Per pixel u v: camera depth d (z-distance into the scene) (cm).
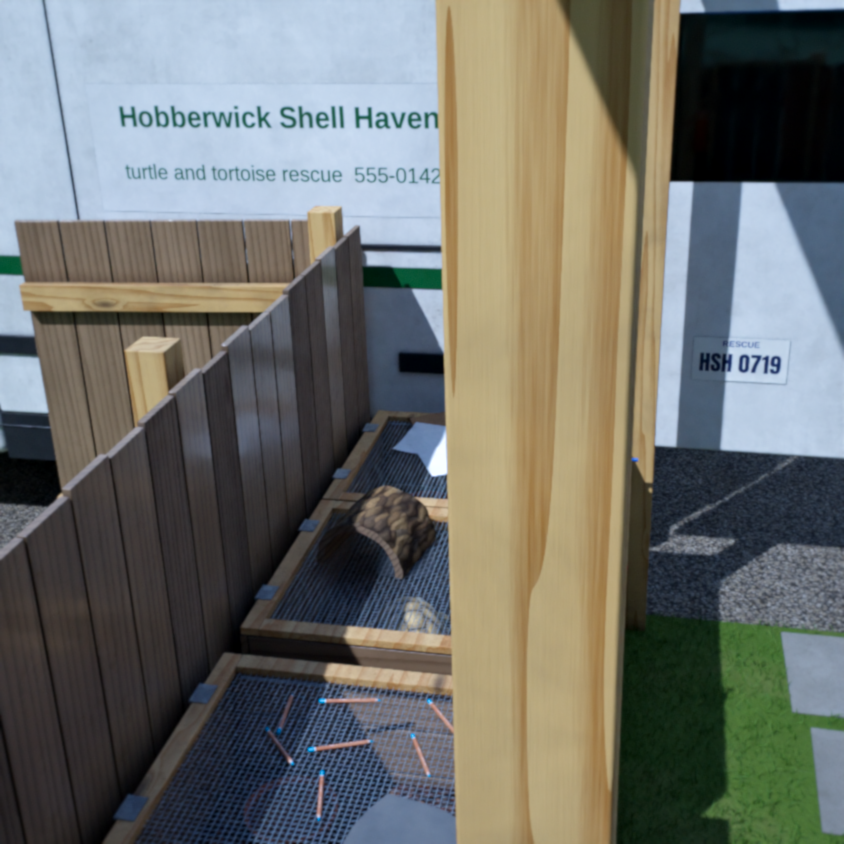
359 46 354.7
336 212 353.7
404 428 376.9
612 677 60.3
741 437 383.8
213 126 374.7
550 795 64.2
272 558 295.2
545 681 61.3
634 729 338.9
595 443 55.2
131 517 214.6
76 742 199.2
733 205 354.7
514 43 48.7
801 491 475.7
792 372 371.2
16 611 177.9
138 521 217.6
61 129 386.4
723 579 414.1
